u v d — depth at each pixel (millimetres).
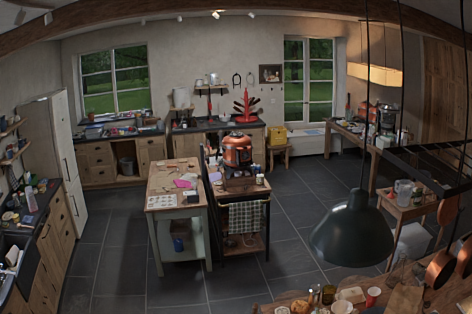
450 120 5391
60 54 4774
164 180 3559
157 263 3178
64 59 4835
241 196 3150
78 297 2794
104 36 4873
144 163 5229
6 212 2512
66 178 3539
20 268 1849
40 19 1626
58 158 3367
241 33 5312
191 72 5394
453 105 5197
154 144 5158
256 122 5401
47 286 2395
